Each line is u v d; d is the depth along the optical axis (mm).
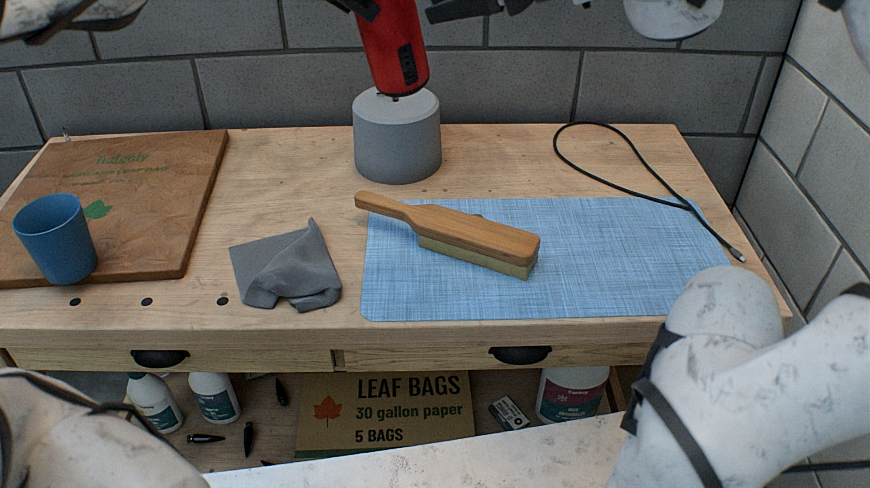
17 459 409
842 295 454
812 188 1169
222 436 1417
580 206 1081
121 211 1042
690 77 1280
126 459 412
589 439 858
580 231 1027
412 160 1109
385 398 1458
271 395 1510
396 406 1440
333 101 1304
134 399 1327
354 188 1127
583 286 926
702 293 549
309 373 1514
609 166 1184
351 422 1406
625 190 1113
